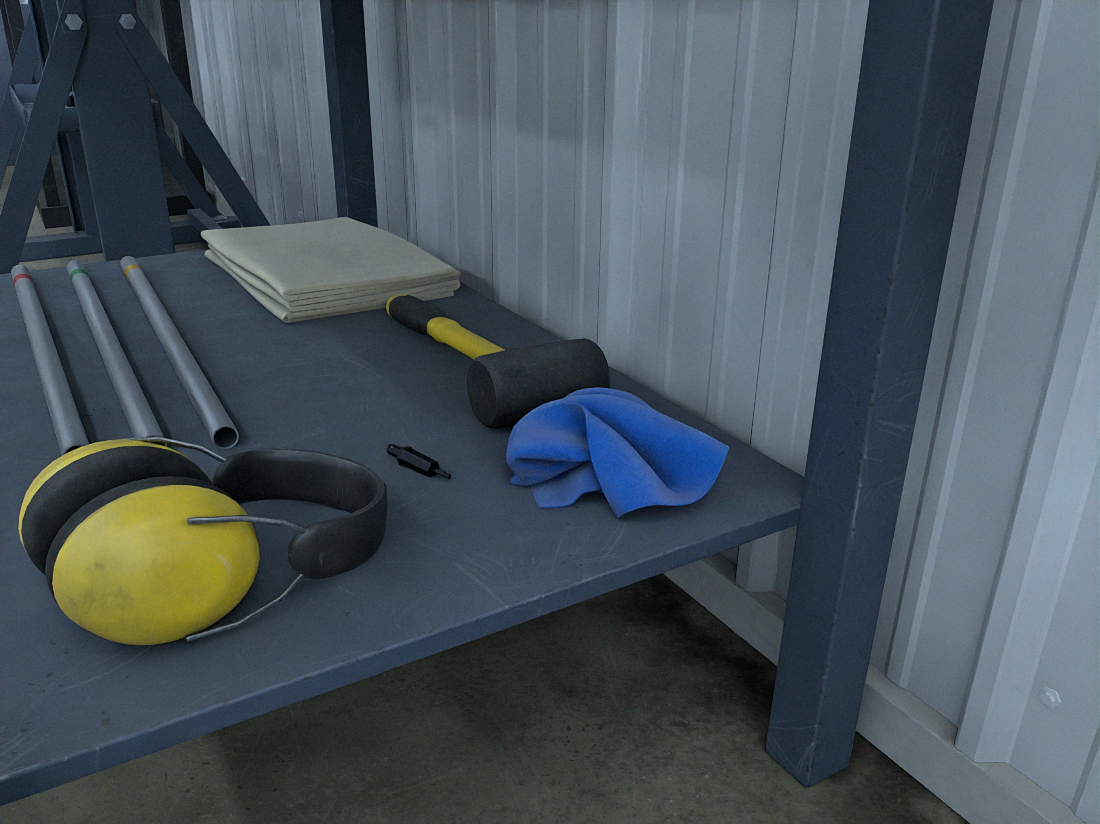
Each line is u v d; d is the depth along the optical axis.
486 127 1.068
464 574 0.523
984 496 0.588
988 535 0.591
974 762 0.614
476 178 1.112
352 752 0.683
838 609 0.590
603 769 0.671
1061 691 0.567
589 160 0.899
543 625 0.826
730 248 0.744
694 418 0.723
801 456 0.727
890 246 0.495
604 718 0.720
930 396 0.608
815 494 0.584
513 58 0.978
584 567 0.531
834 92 0.622
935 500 0.619
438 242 1.257
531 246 1.034
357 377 0.793
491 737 0.699
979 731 0.606
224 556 0.448
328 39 1.190
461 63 1.089
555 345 0.706
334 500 0.583
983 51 0.469
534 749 0.689
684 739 0.700
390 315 0.926
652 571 0.546
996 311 0.554
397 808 0.636
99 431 0.688
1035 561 0.547
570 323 0.995
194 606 0.444
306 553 0.486
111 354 0.786
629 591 0.875
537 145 0.973
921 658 0.662
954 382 0.587
